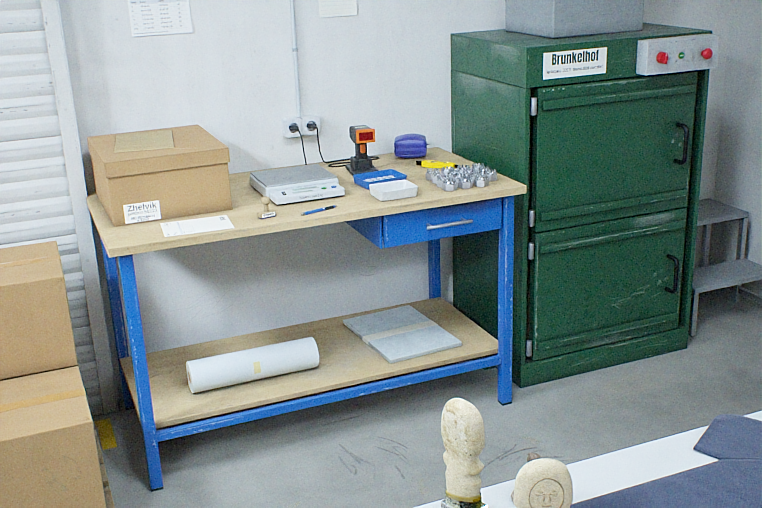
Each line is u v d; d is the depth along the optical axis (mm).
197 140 3064
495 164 3478
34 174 3177
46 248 3045
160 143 3022
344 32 3509
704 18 4128
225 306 3653
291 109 3518
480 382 3638
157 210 2921
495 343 3457
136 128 3318
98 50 3191
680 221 3624
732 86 4231
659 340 3782
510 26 3605
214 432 3345
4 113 3092
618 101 3360
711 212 4166
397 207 3003
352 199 3083
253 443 3263
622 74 3329
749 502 1486
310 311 3804
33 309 2785
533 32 3458
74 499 2601
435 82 3716
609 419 3332
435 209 3094
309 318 3812
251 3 3343
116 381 3571
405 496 2925
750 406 3384
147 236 2780
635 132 3430
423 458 3131
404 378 3258
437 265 3868
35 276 2793
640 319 3711
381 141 3701
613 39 3275
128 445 3280
